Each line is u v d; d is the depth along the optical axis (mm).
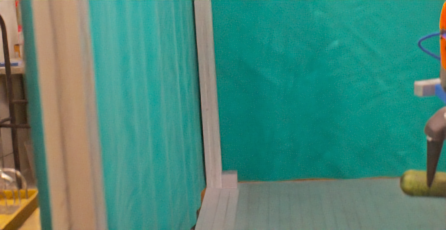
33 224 1629
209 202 1839
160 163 1311
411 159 1928
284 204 1788
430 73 1899
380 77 1913
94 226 658
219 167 1937
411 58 1895
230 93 1964
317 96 1944
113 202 916
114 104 955
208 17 1893
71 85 644
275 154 1963
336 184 1912
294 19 1926
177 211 1509
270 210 1753
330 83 1927
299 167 1973
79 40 640
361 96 1926
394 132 1925
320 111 1946
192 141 1773
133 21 1159
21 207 1642
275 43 1931
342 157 1941
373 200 1773
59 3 646
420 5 1879
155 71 1300
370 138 1937
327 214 1701
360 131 1935
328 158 1955
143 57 1198
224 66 1957
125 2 1072
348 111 1928
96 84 882
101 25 907
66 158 662
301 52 1935
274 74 1939
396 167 1937
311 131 1959
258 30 1927
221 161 1991
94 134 674
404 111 1914
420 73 1898
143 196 1178
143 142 1185
